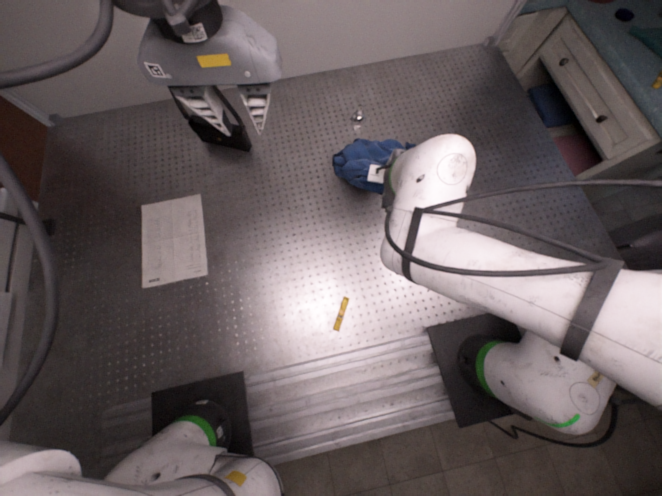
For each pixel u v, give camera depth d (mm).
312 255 771
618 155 981
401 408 639
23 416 655
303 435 621
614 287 207
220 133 808
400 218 369
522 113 915
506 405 608
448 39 971
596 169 1071
